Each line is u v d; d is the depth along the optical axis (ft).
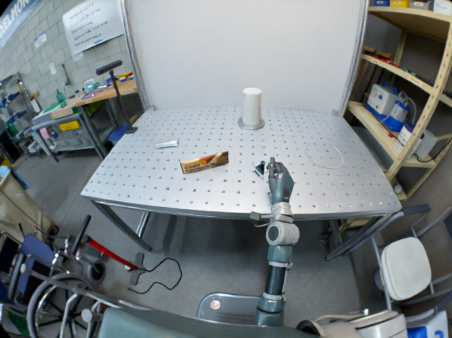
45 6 2.073
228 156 2.179
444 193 1.679
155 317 0.403
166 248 3.754
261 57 2.704
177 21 2.243
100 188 1.973
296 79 2.931
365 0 1.394
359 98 4.638
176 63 2.857
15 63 3.294
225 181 2.077
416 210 1.779
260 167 2.031
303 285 3.028
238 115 3.194
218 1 1.981
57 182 5.337
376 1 1.510
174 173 2.144
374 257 3.164
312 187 1.917
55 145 6.457
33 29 2.572
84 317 0.773
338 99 3.078
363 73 3.906
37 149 6.430
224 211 1.740
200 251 3.726
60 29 3.227
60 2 2.316
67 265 3.028
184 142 2.617
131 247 3.706
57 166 6.142
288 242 1.337
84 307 2.350
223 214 1.790
